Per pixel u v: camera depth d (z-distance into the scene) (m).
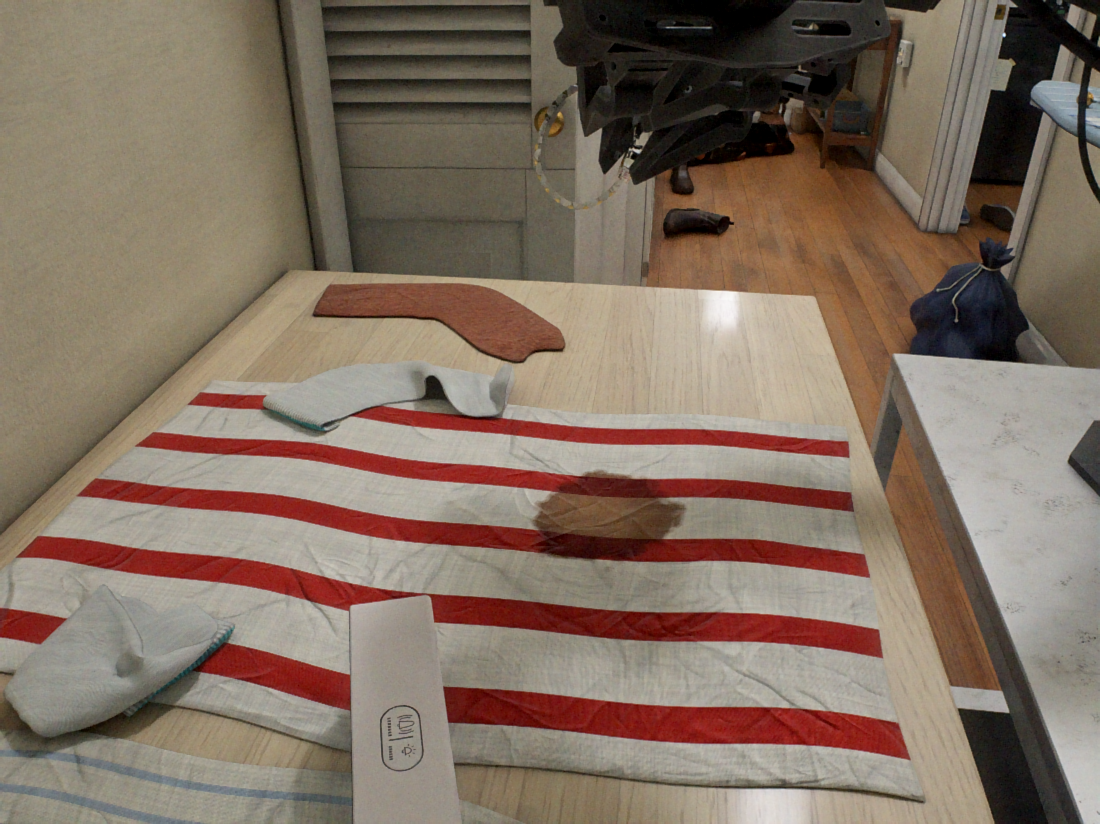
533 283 0.840
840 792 0.345
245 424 0.603
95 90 0.556
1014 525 0.665
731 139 0.442
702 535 0.493
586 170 2.331
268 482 0.540
